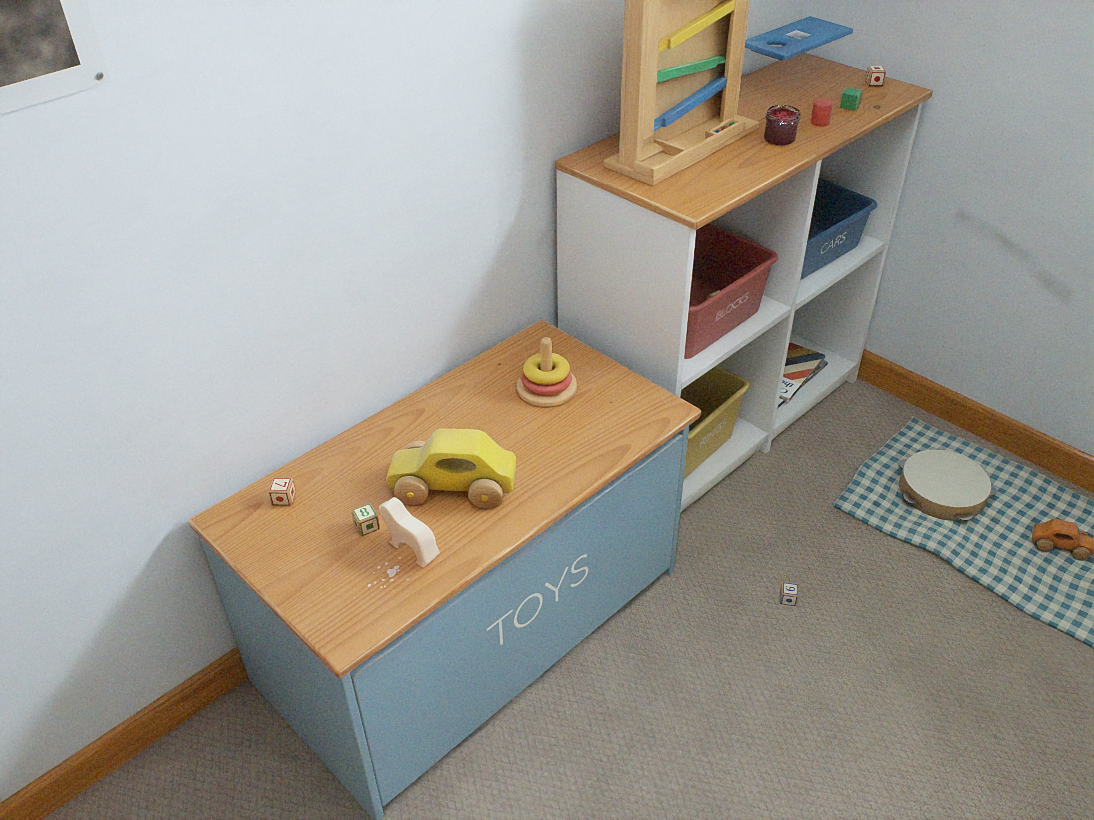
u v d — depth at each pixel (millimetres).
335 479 1681
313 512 1621
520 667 1804
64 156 1232
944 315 2370
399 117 1577
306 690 1604
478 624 1626
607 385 1873
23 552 1449
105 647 1644
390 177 1620
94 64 1206
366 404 1825
